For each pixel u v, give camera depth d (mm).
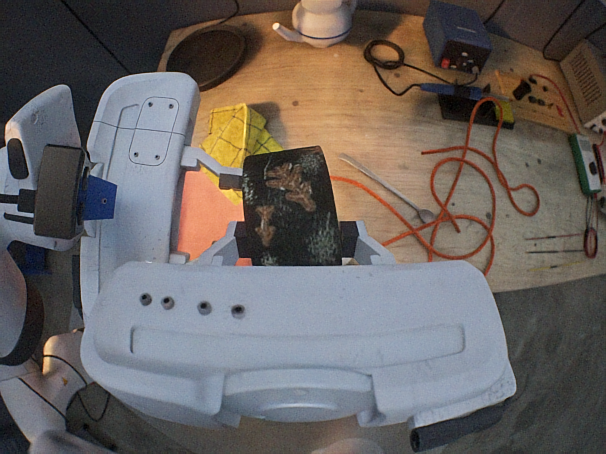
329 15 392
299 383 75
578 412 911
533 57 446
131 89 161
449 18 376
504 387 87
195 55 492
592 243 379
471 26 371
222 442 486
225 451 482
